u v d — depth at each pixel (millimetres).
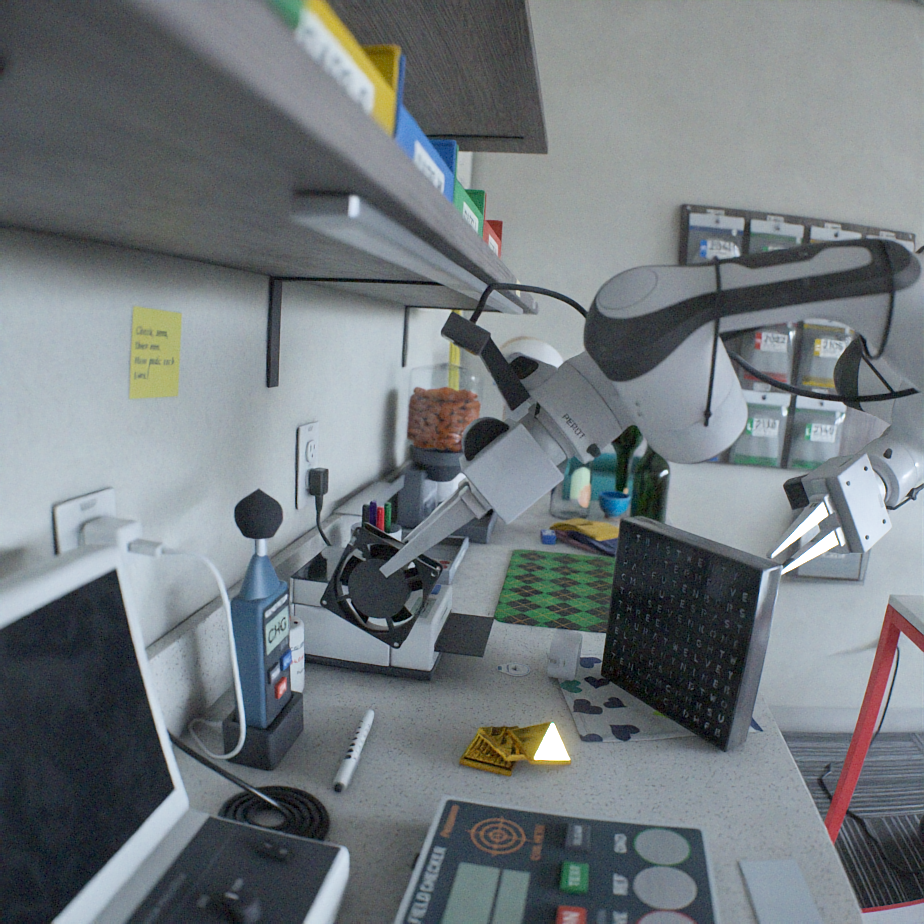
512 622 936
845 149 1899
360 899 424
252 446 770
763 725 679
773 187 1958
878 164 1888
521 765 606
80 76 134
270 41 154
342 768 564
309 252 509
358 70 301
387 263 570
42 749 308
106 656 376
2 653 294
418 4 762
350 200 278
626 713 704
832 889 422
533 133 1296
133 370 529
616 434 633
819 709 2180
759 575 598
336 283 847
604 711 708
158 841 392
